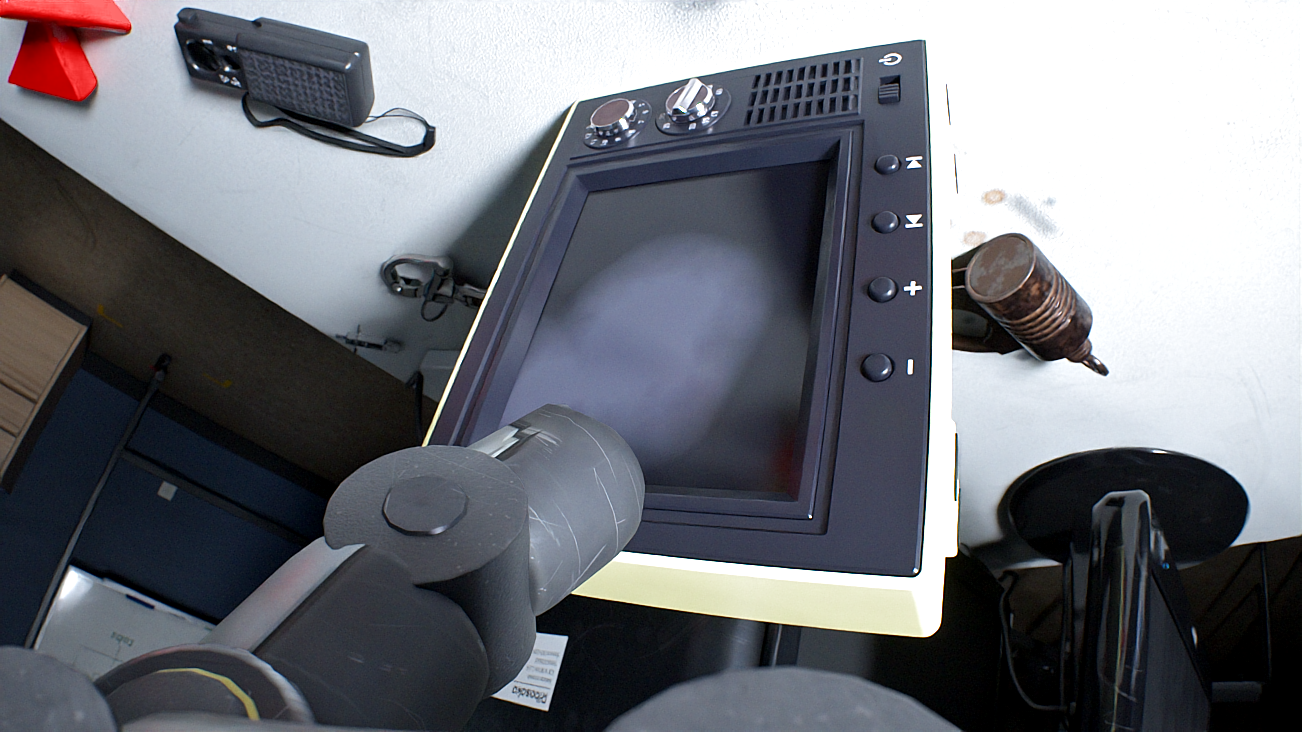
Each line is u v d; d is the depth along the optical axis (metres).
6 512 2.463
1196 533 0.459
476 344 0.222
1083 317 0.290
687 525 0.158
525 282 0.230
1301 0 0.166
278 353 2.258
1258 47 0.186
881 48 0.229
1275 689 3.503
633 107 0.257
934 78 0.212
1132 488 0.428
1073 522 0.486
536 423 0.104
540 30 0.264
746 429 0.172
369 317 0.504
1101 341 0.335
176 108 0.348
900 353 0.161
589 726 0.352
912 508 0.139
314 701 0.060
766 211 0.213
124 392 2.965
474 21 0.266
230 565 3.137
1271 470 0.392
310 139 0.349
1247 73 0.195
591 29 0.259
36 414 2.237
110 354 2.839
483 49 0.277
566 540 0.091
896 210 0.186
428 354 0.520
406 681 0.067
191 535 3.041
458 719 0.073
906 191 0.188
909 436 0.148
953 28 0.221
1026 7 0.206
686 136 0.241
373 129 0.332
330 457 3.191
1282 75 0.190
